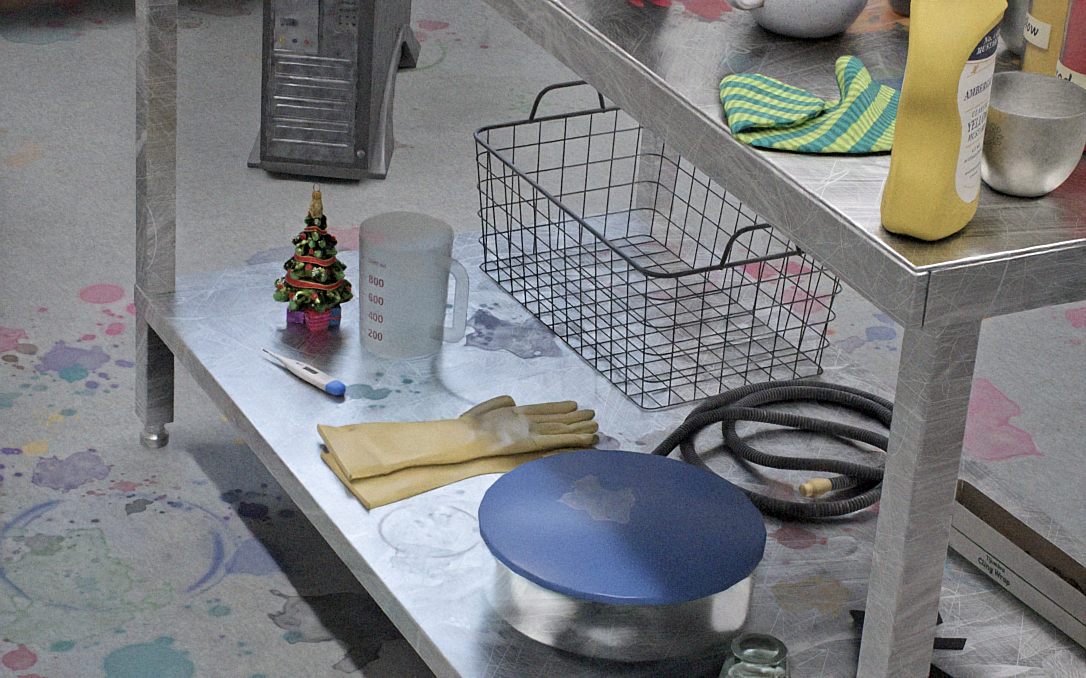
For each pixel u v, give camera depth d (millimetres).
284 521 3229
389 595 2739
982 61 1795
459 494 2909
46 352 3550
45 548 3146
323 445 2980
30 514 3208
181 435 3388
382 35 4086
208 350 3150
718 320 3296
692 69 2071
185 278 3304
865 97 1978
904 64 2106
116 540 3170
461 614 2710
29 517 3202
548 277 3371
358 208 3989
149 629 3018
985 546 2829
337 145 4024
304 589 3106
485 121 4296
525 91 4411
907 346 1877
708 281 3385
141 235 3241
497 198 4051
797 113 1973
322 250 3176
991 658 2706
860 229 1847
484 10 4709
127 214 3920
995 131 1873
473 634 2681
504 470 2955
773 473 2991
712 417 3033
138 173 3216
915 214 1819
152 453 3346
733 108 1974
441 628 2686
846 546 2869
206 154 4118
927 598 1947
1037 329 3793
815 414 3113
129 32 4514
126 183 4010
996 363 3697
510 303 3304
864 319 3785
